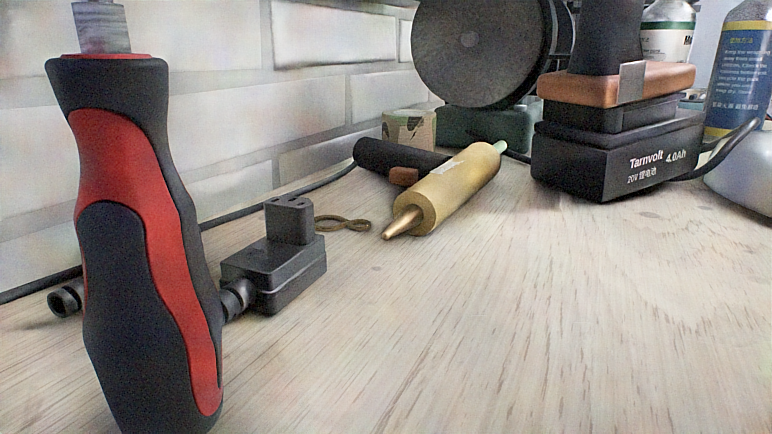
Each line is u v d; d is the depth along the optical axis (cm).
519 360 16.7
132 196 10.1
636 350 17.3
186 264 11.2
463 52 42.8
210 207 32.9
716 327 18.8
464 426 13.7
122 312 10.5
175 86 28.9
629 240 27.3
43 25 21.6
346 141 49.1
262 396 14.8
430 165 34.4
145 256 10.4
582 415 14.2
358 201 33.6
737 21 53.1
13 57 20.7
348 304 20.2
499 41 41.2
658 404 14.7
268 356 16.7
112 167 9.9
